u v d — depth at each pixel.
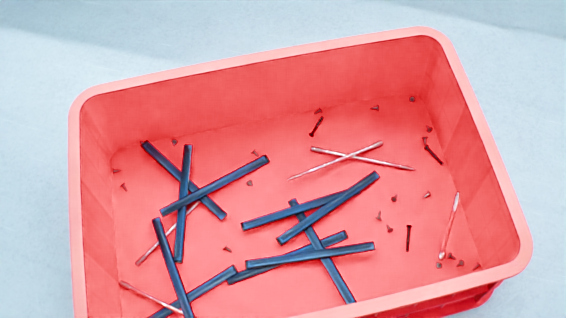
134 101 0.878
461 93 0.830
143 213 0.915
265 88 0.922
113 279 0.833
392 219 0.900
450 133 0.905
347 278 0.855
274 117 0.998
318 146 0.968
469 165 0.848
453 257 0.861
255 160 0.951
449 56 0.860
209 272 0.865
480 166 0.807
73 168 0.780
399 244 0.879
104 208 0.869
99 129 0.903
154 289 0.852
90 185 0.817
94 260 0.760
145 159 0.964
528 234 0.714
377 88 0.987
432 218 0.898
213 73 0.862
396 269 0.859
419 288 0.685
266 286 0.852
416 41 0.895
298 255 0.861
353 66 0.919
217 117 0.963
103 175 0.903
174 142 0.970
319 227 0.897
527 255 0.699
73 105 0.834
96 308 0.719
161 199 0.927
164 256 0.865
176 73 0.856
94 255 0.765
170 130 0.966
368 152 0.960
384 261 0.866
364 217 0.903
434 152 0.957
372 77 0.956
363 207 0.911
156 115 0.921
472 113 0.808
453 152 0.906
